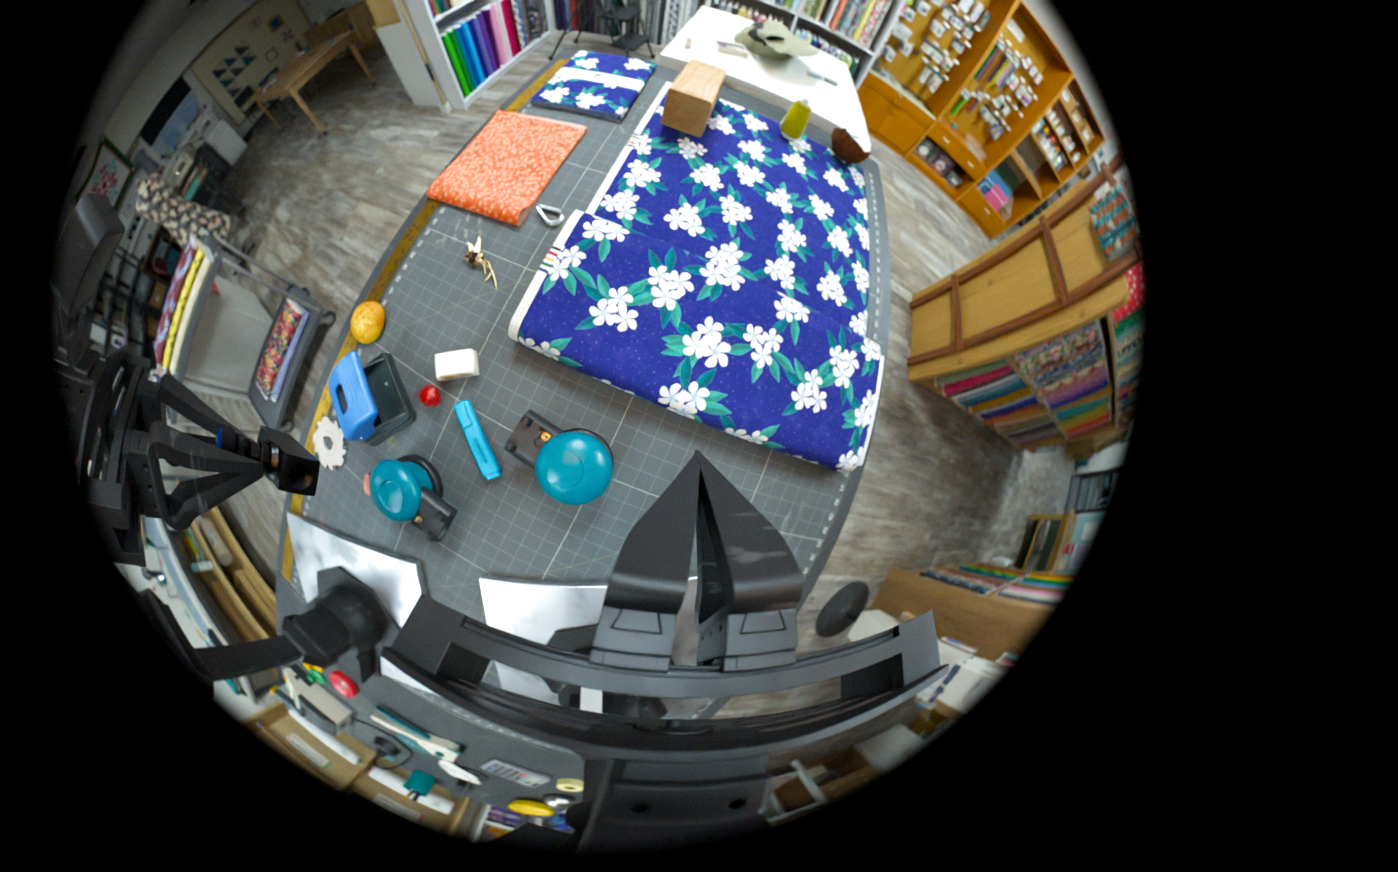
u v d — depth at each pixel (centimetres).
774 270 47.9
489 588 31.7
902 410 119.1
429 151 183.4
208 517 72.9
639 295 41.5
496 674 26.3
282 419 112.6
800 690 60.5
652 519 8.1
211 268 59.5
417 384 43.4
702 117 51.0
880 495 105.0
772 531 6.8
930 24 75.0
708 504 9.0
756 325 39.9
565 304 41.4
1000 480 81.8
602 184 54.0
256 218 183.5
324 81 269.4
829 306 45.6
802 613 87.2
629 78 63.0
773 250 49.1
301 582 27.2
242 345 109.6
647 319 40.4
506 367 44.2
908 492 102.1
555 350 40.1
